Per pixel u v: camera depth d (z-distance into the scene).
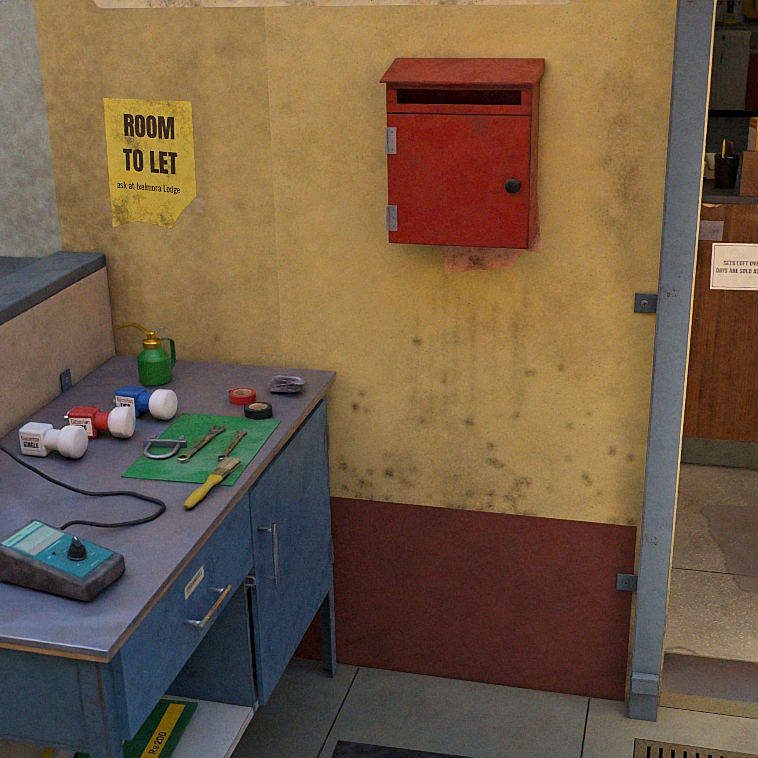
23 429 2.140
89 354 2.574
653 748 2.525
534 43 2.218
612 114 2.228
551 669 2.702
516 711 2.658
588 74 2.213
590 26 2.182
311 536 2.499
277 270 2.521
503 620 2.688
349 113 2.358
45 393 2.401
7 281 2.403
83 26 2.436
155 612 1.714
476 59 2.247
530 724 2.613
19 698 1.649
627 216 2.290
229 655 2.210
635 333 2.369
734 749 2.515
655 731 2.579
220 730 2.176
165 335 2.649
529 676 2.724
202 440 2.189
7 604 1.669
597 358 2.409
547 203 2.321
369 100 2.338
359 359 2.547
